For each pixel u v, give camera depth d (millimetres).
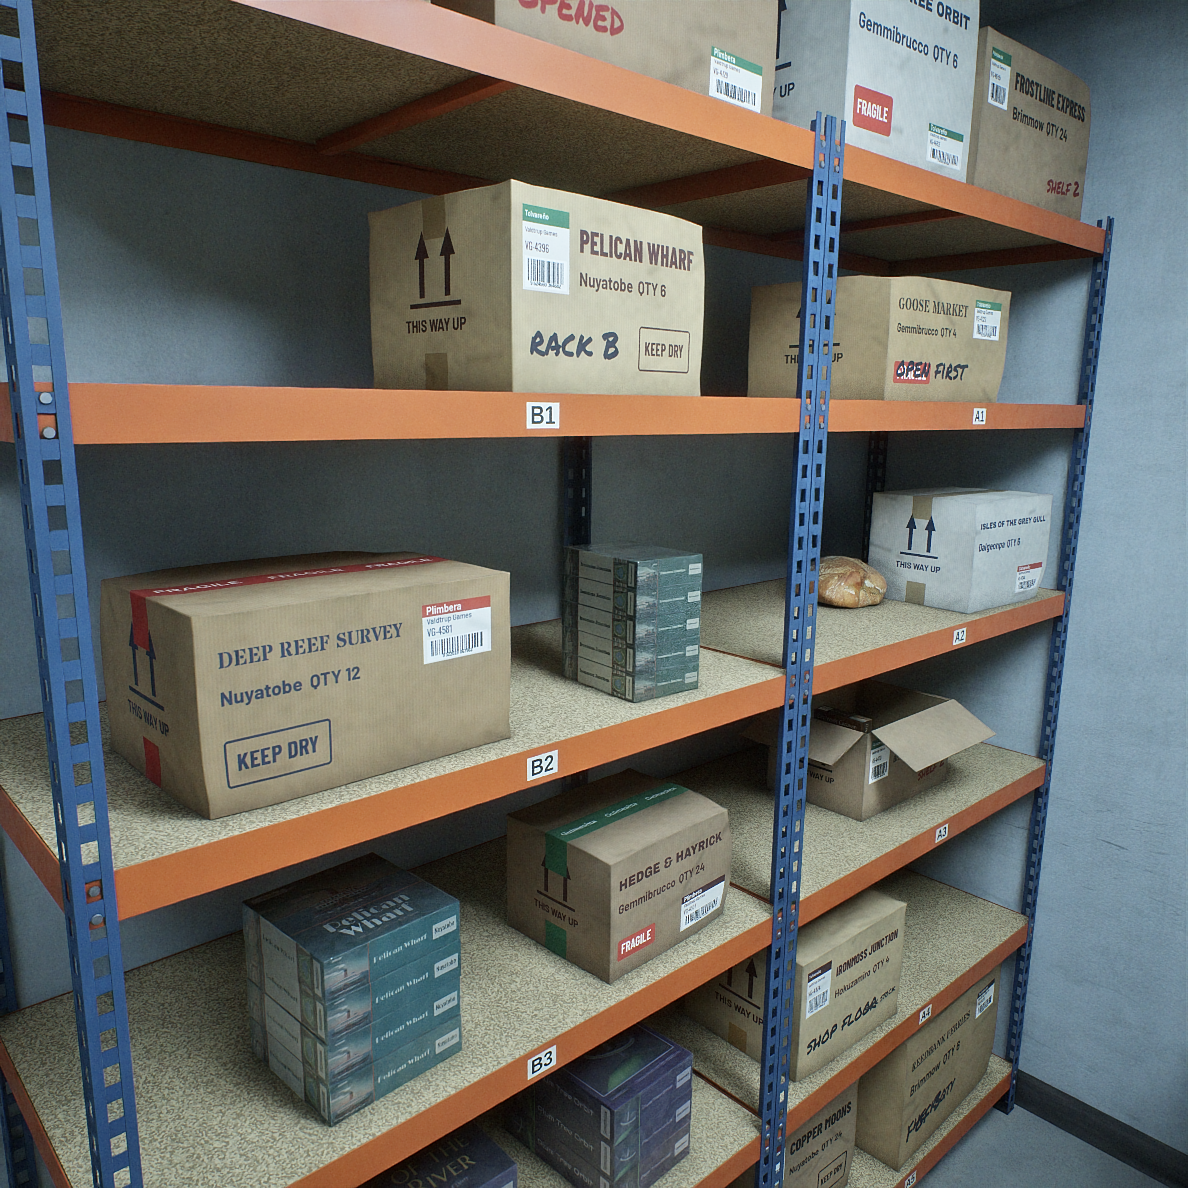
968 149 1771
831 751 1970
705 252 2107
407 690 1135
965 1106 2423
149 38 1036
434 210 1204
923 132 1676
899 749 1976
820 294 1469
